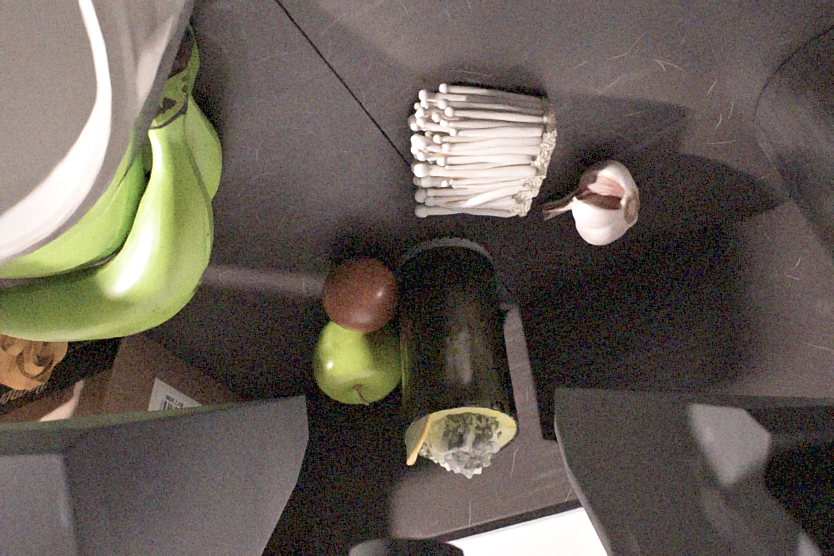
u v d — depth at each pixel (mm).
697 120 449
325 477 601
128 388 559
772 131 423
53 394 578
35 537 71
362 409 623
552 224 518
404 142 451
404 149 455
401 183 478
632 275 548
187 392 619
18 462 69
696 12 389
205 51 392
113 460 78
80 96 77
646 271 544
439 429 434
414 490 545
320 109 427
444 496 527
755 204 512
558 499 477
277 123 434
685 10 388
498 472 514
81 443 72
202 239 384
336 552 551
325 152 454
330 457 611
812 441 66
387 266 523
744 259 504
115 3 51
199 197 380
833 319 445
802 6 389
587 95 429
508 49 402
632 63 413
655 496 95
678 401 87
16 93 85
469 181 429
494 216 508
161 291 384
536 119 409
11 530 71
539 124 410
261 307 577
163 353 610
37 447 70
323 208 493
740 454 73
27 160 77
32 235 69
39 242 70
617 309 538
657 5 384
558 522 461
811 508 64
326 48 395
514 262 549
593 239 460
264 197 481
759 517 69
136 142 375
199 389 635
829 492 66
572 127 448
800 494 66
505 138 405
